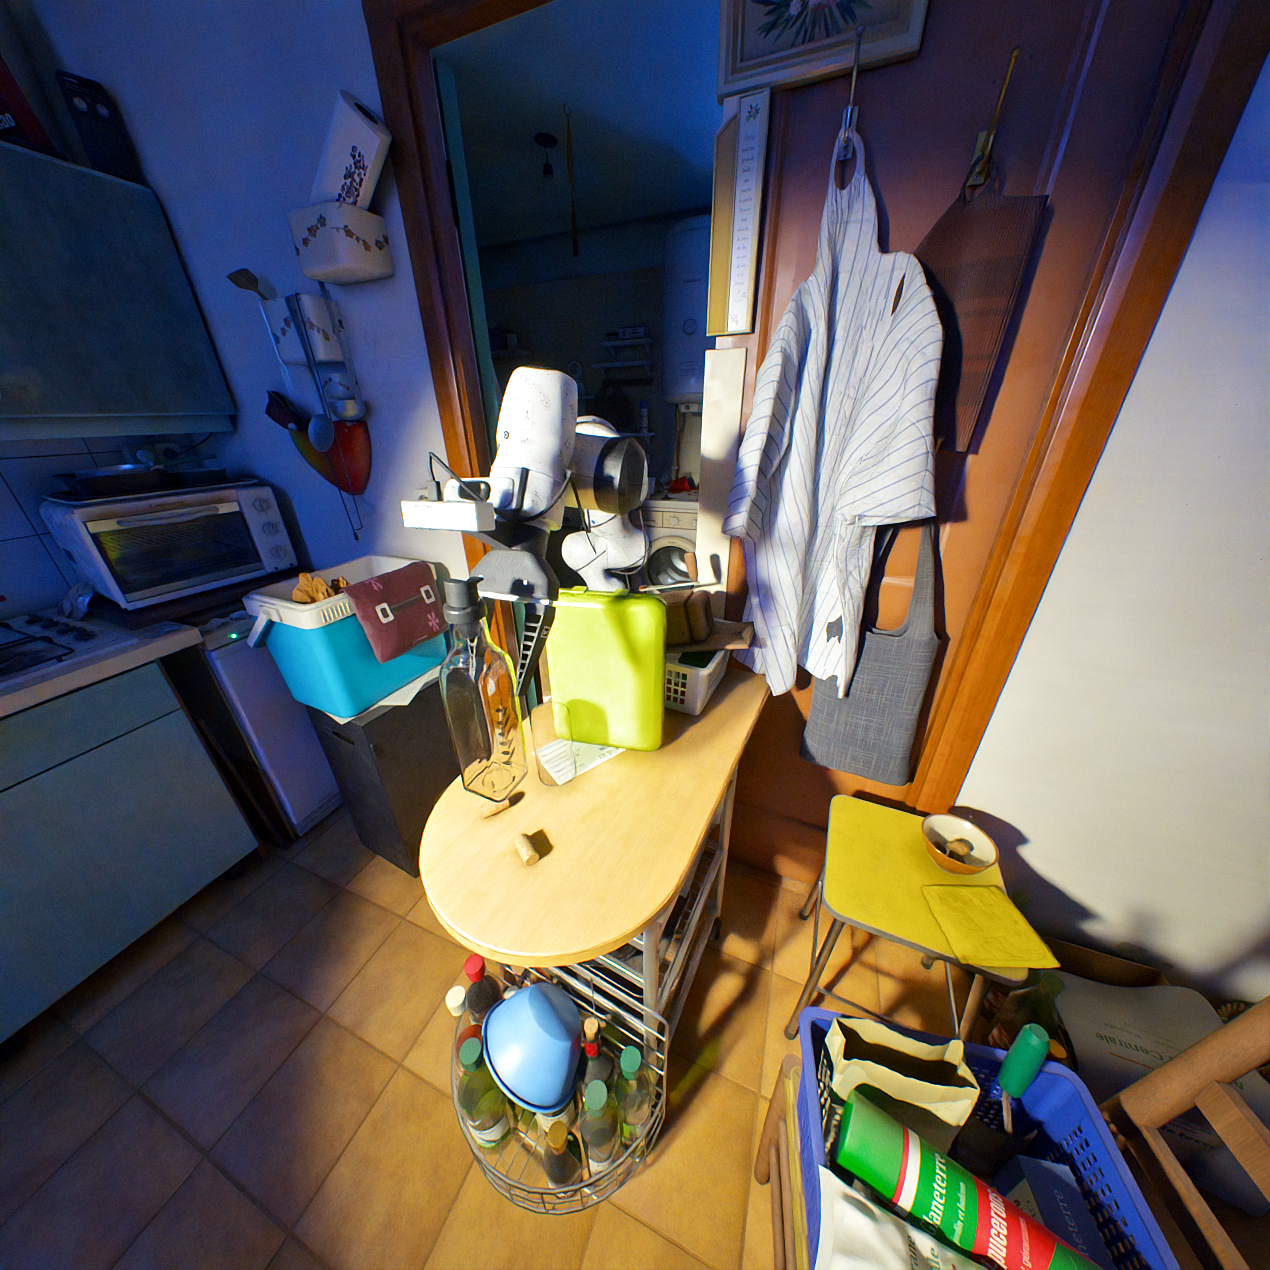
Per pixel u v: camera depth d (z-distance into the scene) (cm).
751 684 108.1
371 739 121.4
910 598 96.3
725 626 105.5
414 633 125.3
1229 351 64.3
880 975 119.6
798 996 115.7
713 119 177.2
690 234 225.6
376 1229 84.0
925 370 67.2
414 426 122.5
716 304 85.8
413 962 124.9
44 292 106.5
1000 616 87.6
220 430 144.5
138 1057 107.5
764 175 77.2
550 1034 76.0
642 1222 84.1
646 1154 84.8
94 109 111.7
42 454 131.2
